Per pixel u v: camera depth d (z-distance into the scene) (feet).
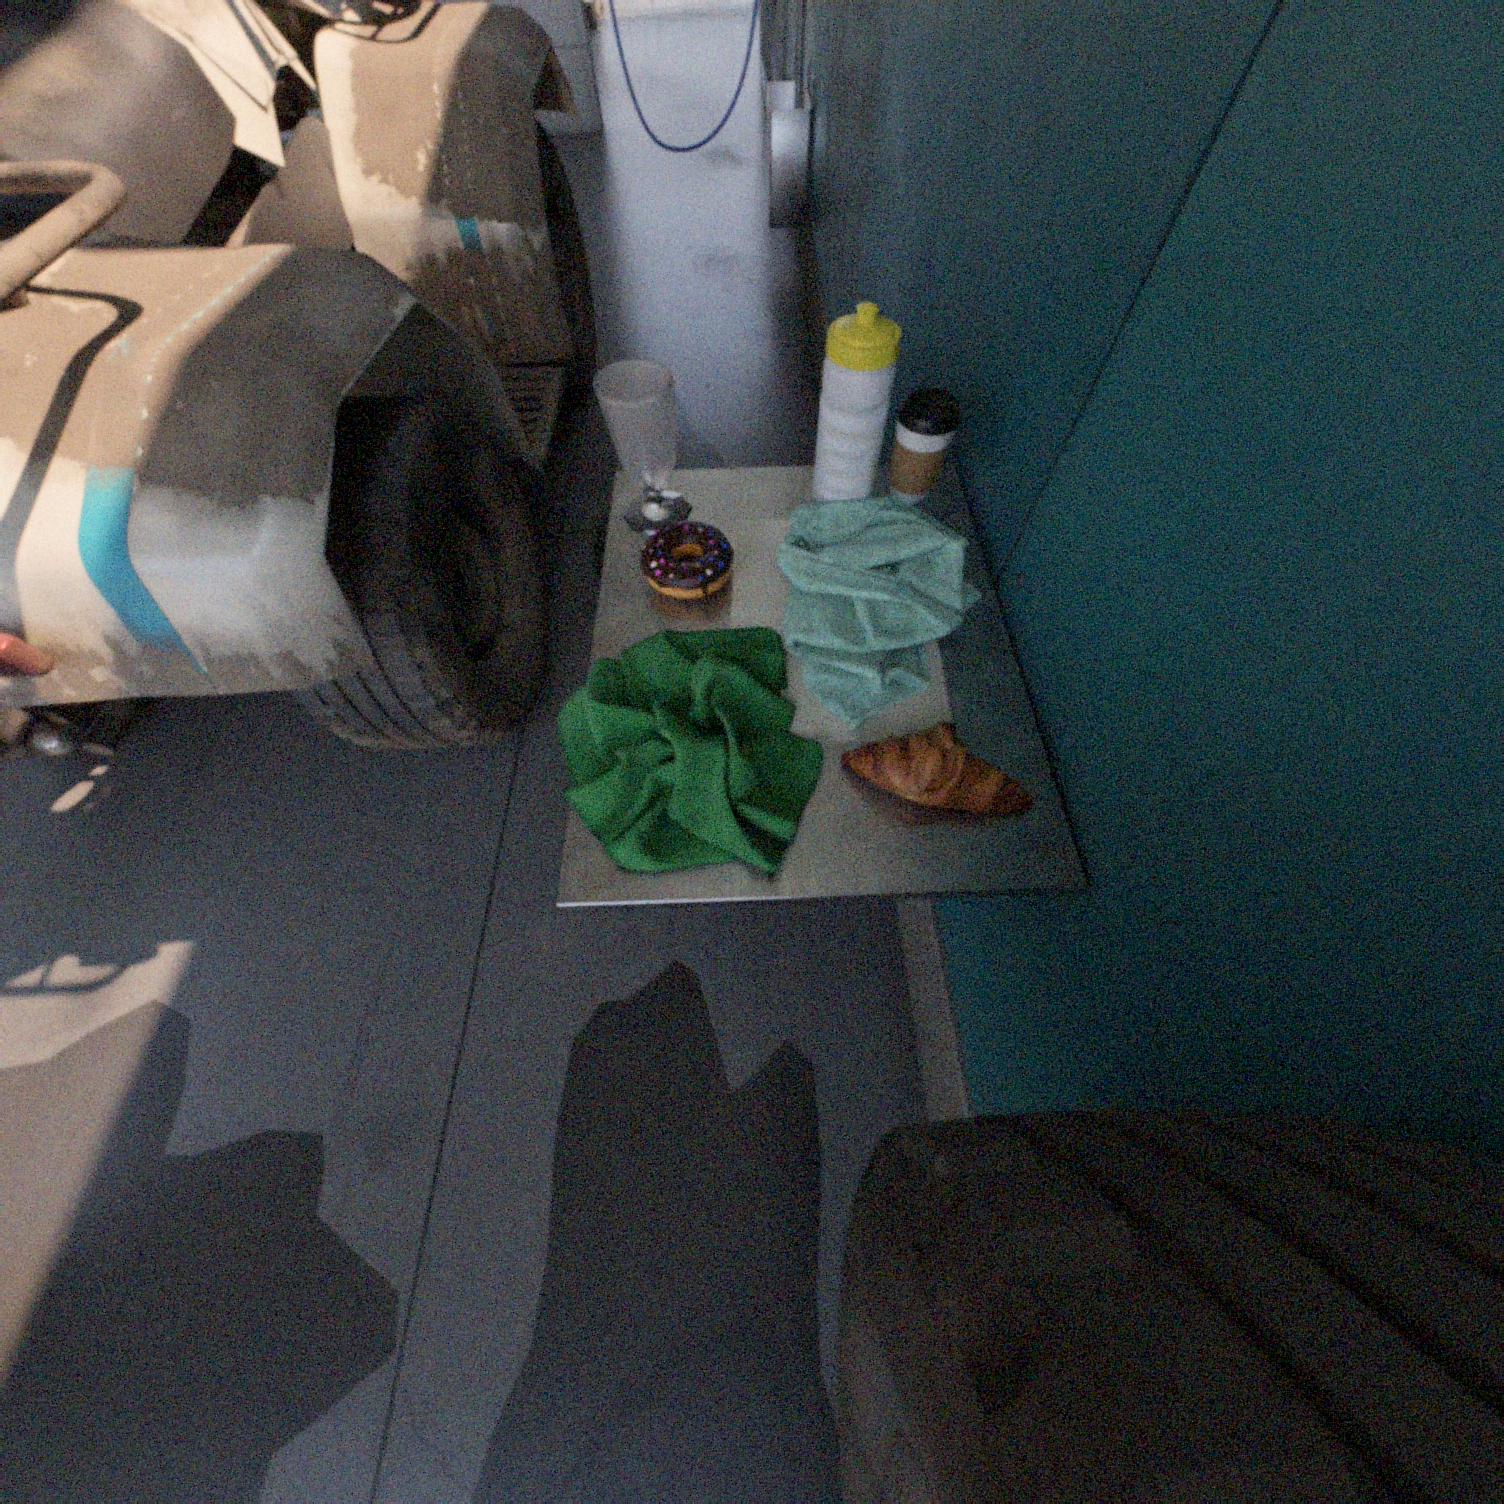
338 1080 3.061
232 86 3.211
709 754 1.530
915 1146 0.744
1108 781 1.418
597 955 3.359
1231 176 1.013
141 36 2.832
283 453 1.905
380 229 4.188
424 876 3.601
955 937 2.551
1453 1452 0.291
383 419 2.659
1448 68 0.702
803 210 6.791
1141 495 1.268
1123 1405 0.325
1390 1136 0.805
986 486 2.075
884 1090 3.014
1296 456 0.911
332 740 4.092
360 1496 2.340
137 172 2.690
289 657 2.008
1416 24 0.733
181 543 1.775
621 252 7.828
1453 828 0.722
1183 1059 1.196
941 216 2.440
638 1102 2.998
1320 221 0.862
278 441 1.902
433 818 3.792
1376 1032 0.819
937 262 2.506
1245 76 0.994
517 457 4.211
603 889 1.499
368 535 2.499
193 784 3.932
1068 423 1.542
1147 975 1.298
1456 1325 0.354
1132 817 1.333
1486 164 0.670
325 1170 2.871
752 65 12.024
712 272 7.513
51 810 3.848
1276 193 0.930
